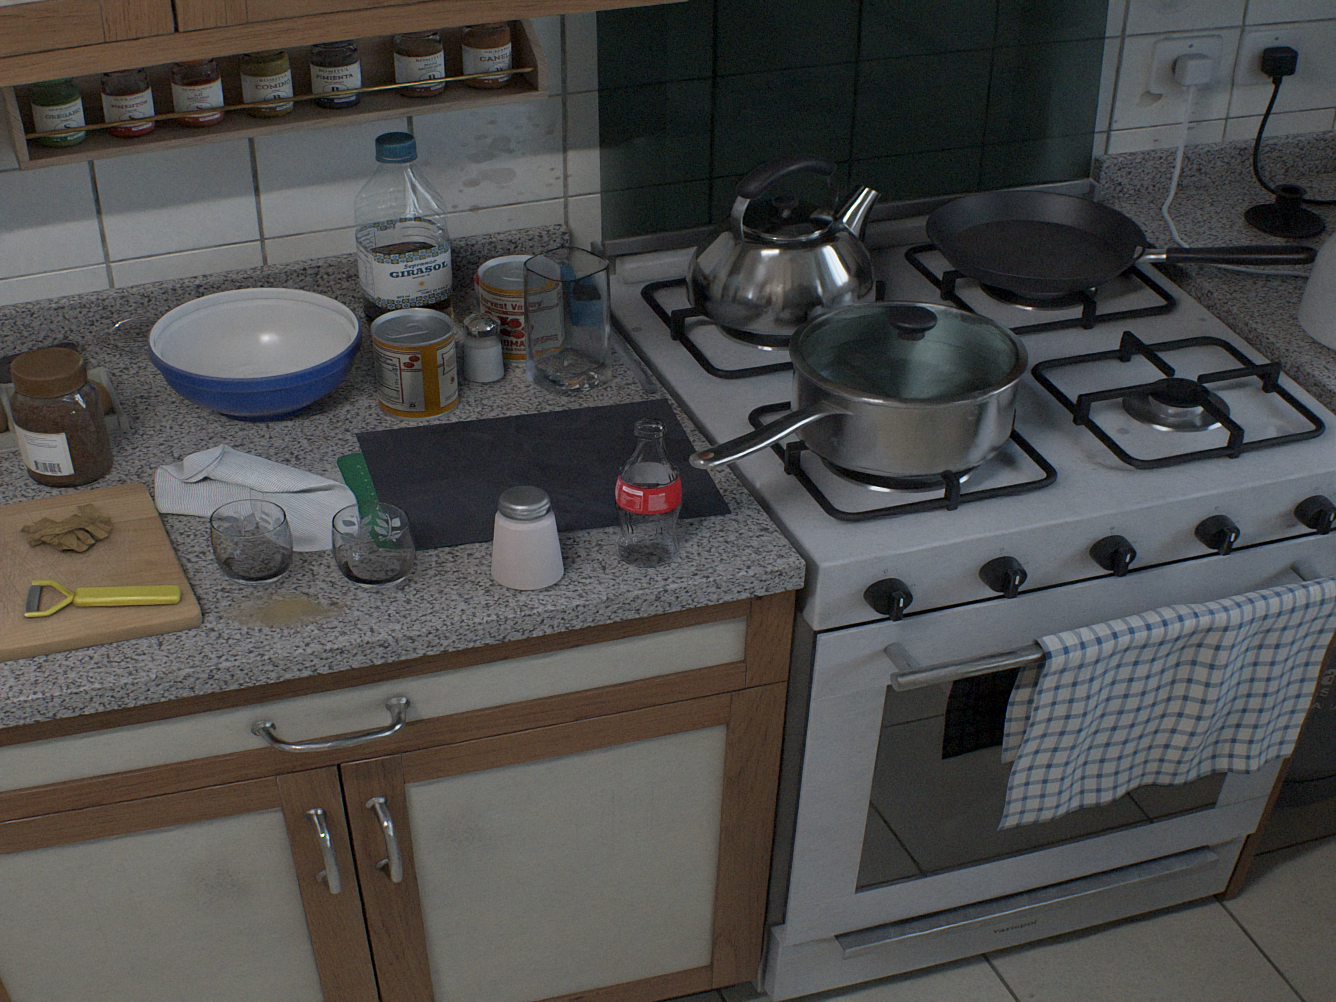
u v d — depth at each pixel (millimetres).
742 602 1981
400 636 1855
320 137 2189
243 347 2195
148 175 2159
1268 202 2535
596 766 2097
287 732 1937
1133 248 2332
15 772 1874
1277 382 2187
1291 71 2456
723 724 2108
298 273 2274
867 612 2018
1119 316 2299
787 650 2047
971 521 2009
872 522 2008
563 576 1923
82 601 1847
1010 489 2027
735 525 1986
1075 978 2565
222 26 1723
